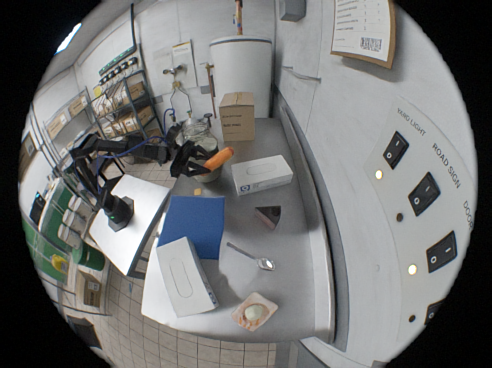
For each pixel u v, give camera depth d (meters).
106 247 0.391
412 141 0.084
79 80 0.751
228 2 0.647
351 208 0.284
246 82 0.982
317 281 0.328
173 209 0.542
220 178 0.650
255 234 0.476
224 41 0.712
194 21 0.815
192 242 0.442
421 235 0.062
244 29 0.957
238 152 0.770
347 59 0.210
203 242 0.455
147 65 1.158
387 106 0.144
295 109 0.750
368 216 0.218
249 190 0.574
